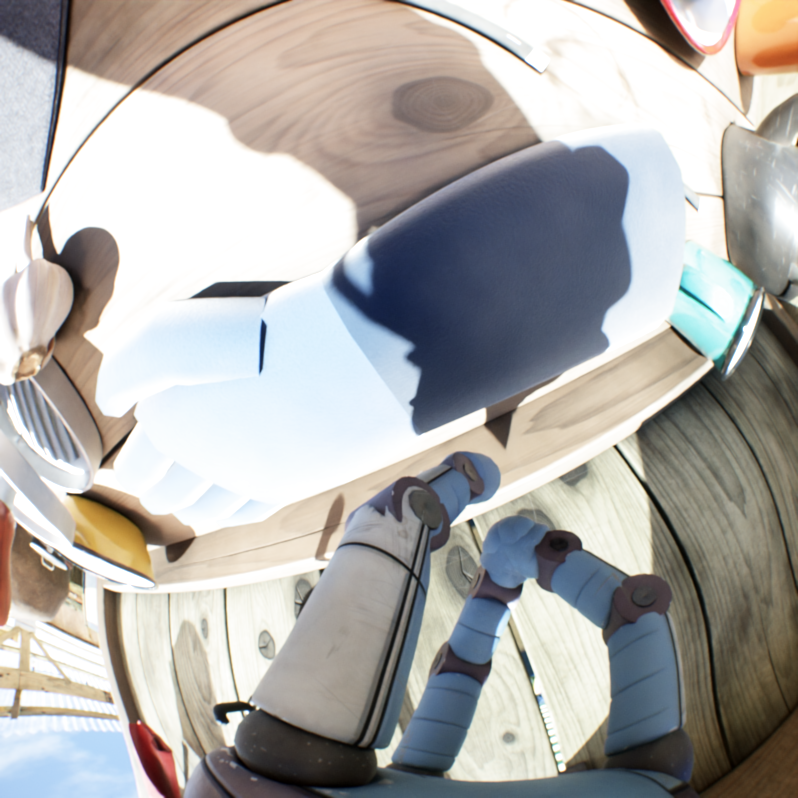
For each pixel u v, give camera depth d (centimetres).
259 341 7.0
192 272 7.4
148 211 5.2
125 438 12.0
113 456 11.9
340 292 7.1
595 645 9.7
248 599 19.3
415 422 10.8
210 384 7.4
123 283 6.5
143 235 5.7
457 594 15.2
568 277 7.5
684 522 11.2
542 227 6.2
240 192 6.2
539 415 17.6
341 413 9.3
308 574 19.4
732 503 9.3
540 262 7.0
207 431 8.3
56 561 18.0
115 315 7.1
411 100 5.2
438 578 16.3
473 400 10.8
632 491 14.4
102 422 10.0
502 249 6.6
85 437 8.6
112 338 7.6
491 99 5.2
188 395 7.4
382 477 19.2
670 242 6.8
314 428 9.5
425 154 6.7
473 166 7.2
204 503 11.1
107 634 15.9
